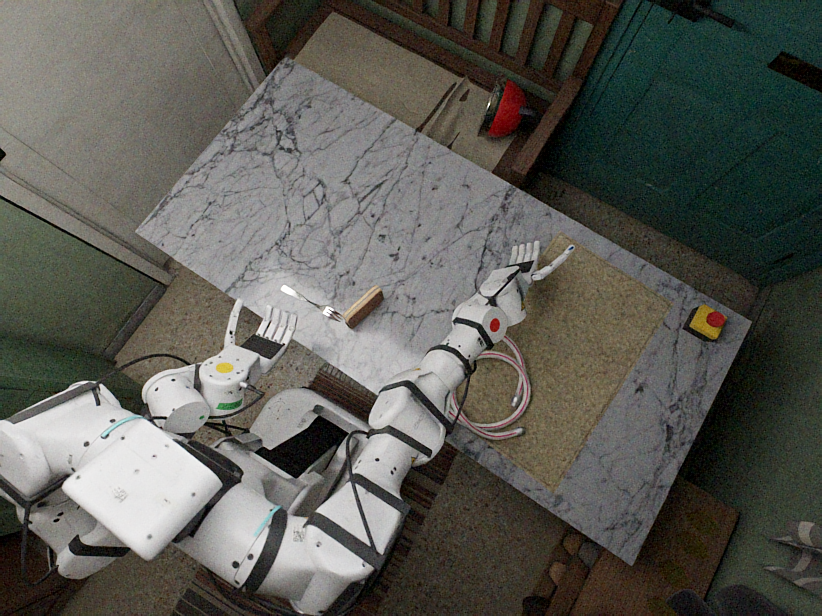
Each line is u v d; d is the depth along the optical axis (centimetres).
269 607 57.9
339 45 180.8
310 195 133.1
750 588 114.9
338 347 122.5
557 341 122.1
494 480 184.4
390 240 129.6
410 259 128.3
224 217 131.7
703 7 113.4
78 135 140.6
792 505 126.0
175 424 75.3
